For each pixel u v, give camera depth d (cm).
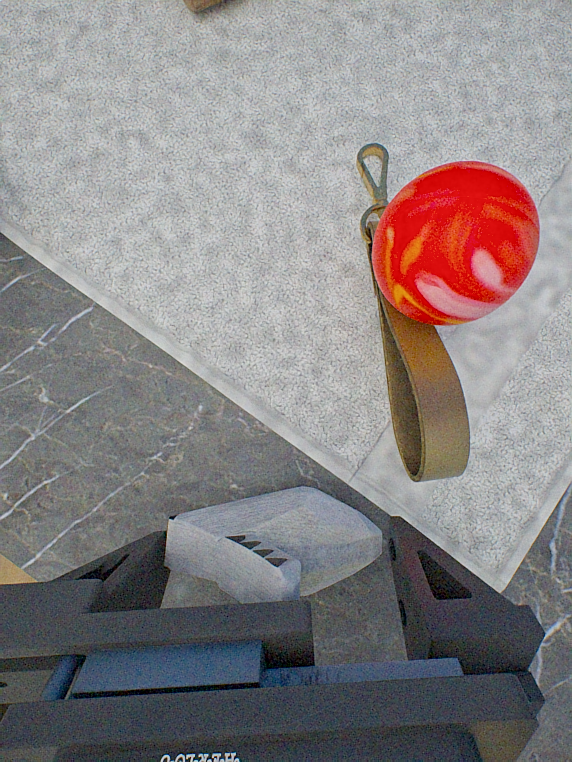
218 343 18.1
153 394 18.2
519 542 17.3
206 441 18.0
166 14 20.0
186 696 7.1
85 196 18.8
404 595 12.5
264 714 6.8
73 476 17.7
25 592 9.3
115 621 8.5
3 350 18.3
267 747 6.7
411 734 6.7
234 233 18.7
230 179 19.0
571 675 17.1
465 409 14.2
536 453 17.8
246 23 20.0
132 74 19.6
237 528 12.6
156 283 18.4
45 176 18.9
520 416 17.9
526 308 18.5
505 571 17.2
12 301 18.6
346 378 18.0
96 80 19.5
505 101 19.7
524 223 11.4
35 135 19.1
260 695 7.1
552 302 18.6
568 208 19.1
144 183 18.9
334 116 19.5
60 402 18.1
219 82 19.6
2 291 18.6
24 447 17.8
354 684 7.1
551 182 19.3
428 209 11.7
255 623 8.3
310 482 17.8
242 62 19.8
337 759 6.5
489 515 17.4
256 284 18.5
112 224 18.7
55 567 17.3
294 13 20.1
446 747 6.5
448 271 11.8
